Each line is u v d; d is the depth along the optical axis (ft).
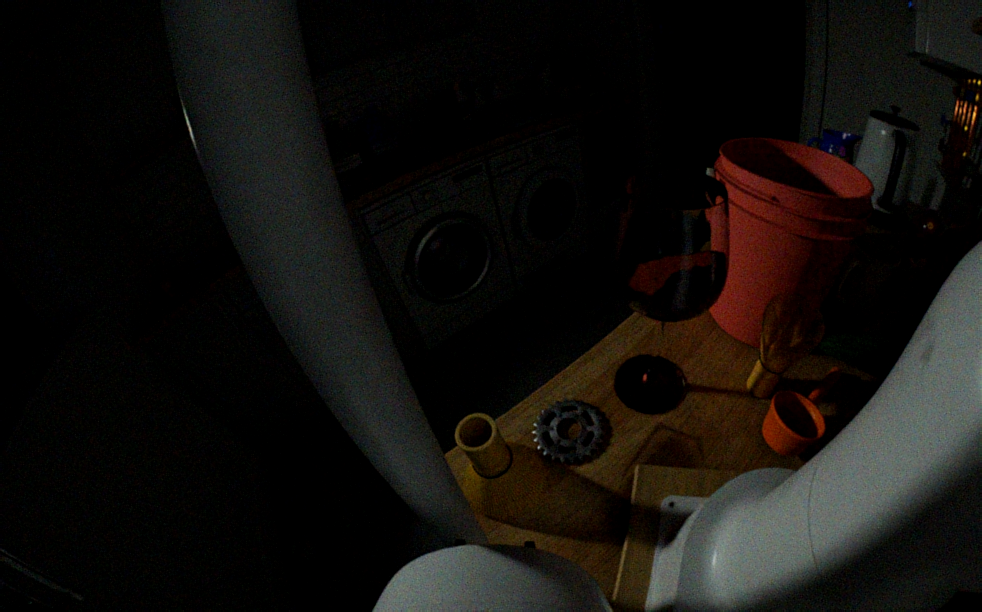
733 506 0.467
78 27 1.353
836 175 0.746
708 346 1.096
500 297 6.014
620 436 0.945
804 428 0.702
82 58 1.669
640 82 5.086
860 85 2.038
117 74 2.223
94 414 1.627
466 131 5.268
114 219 2.894
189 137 3.444
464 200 4.729
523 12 5.328
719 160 0.930
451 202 4.630
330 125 4.117
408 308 5.035
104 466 1.473
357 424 0.236
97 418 1.646
